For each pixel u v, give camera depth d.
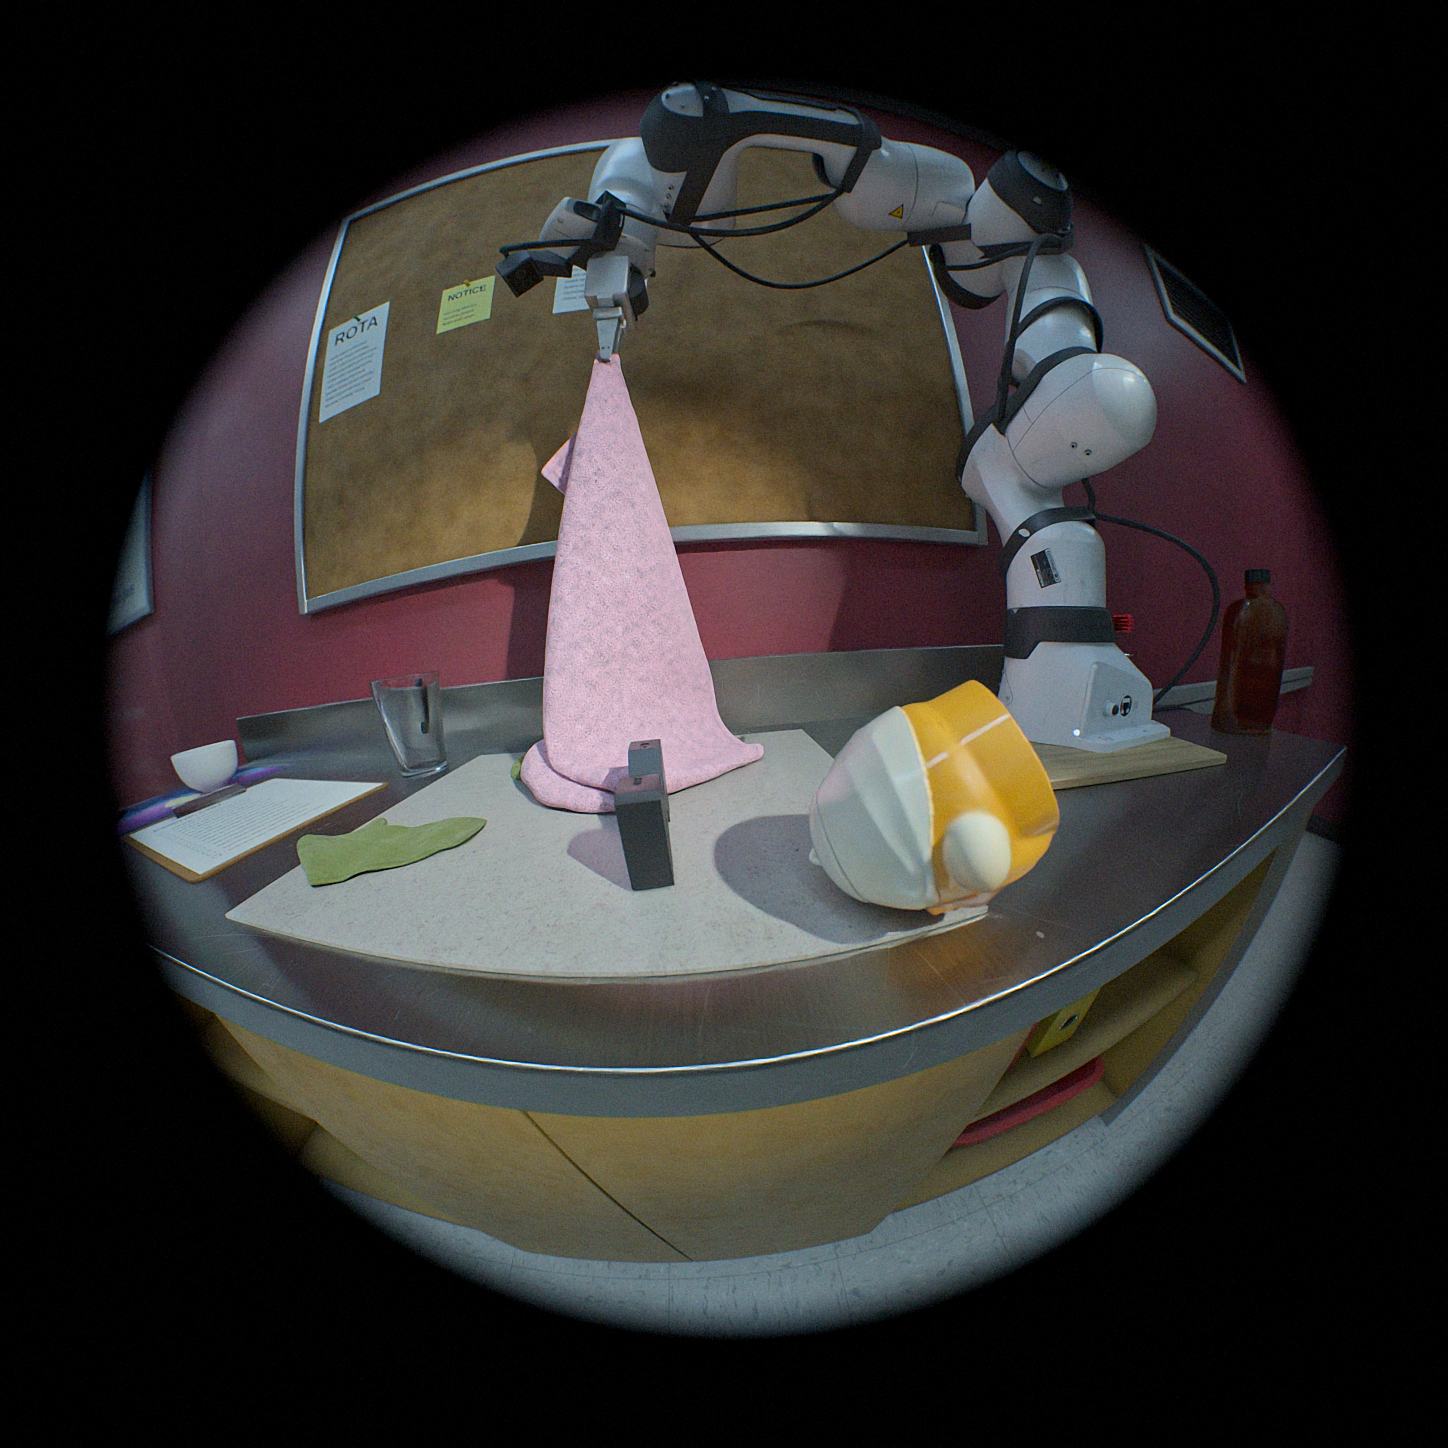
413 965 0.116
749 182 0.327
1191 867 0.115
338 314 0.301
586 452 0.302
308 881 0.144
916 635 0.531
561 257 0.238
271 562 0.397
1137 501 0.516
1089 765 0.240
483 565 0.434
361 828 0.220
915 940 0.130
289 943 0.106
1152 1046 0.318
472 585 0.458
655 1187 0.151
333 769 0.400
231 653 0.413
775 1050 0.092
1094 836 0.167
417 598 0.451
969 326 0.426
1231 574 0.582
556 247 0.220
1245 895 0.245
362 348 0.330
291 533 0.394
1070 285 0.194
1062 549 0.268
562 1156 0.134
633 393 0.412
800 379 0.425
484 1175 0.144
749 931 0.144
